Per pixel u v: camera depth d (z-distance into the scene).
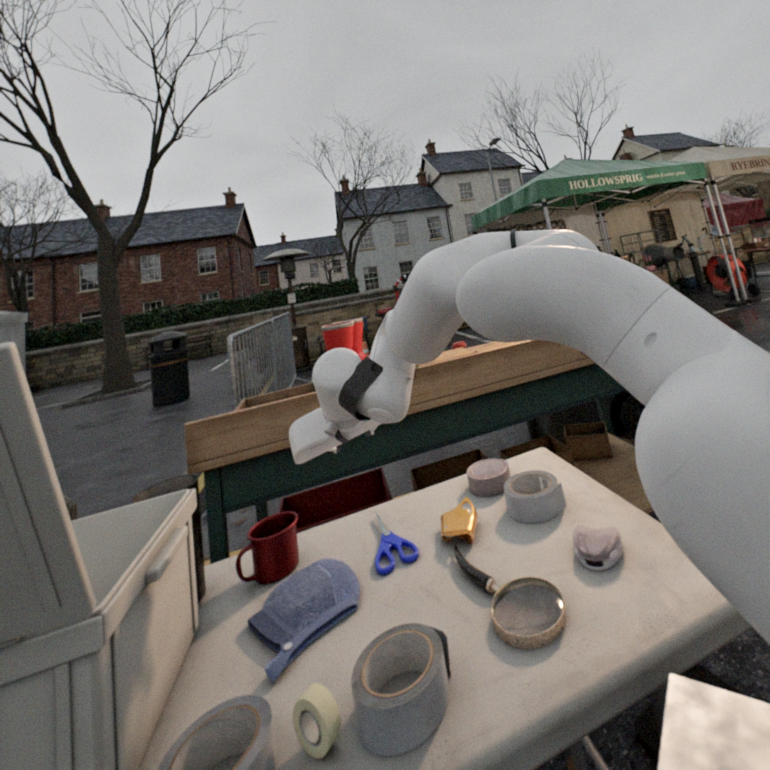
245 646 0.629
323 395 0.621
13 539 0.394
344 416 0.661
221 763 0.471
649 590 0.603
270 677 0.558
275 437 1.233
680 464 0.211
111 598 0.469
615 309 0.306
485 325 0.365
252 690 0.555
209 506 1.180
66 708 0.419
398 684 0.528
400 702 0.459
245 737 0.480
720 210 6.744
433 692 0.476
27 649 0.419
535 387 1.521
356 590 0.689
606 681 0.490
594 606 0.592
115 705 0.449
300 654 0.598
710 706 0.425
